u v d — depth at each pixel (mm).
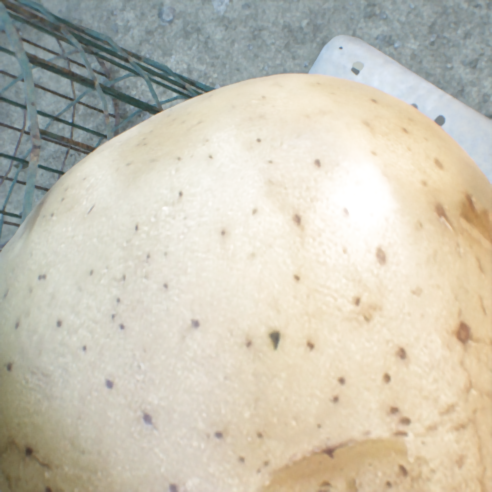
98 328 114
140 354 111
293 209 112
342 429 108
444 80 1066
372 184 114
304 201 112
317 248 111
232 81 1172
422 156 118
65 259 120
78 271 118
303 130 116
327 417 108
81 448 112
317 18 1135
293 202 112
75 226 121
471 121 364
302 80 126
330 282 110
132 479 109
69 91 1267
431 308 112
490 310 115
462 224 117
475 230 118
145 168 121
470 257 116
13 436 116
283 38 1150
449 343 112
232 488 107
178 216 114
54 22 723
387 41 1097
